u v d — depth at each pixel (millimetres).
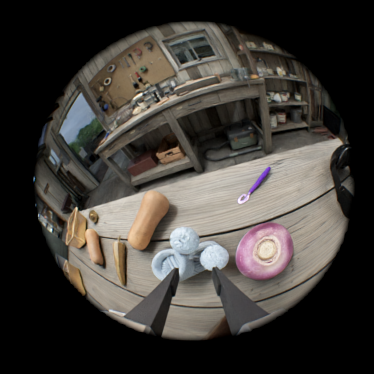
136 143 1851
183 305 133
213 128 1669
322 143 197
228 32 445
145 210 230
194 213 249
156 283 175
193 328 85
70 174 2161
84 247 307
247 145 1447
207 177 292
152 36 530
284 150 1224
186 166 1440
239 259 122
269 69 791
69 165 1971
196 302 132
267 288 107
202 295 139
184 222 244
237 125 1442
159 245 230
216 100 877
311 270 80
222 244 191
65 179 2278
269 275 91
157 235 246
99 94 1038
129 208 331
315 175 174
